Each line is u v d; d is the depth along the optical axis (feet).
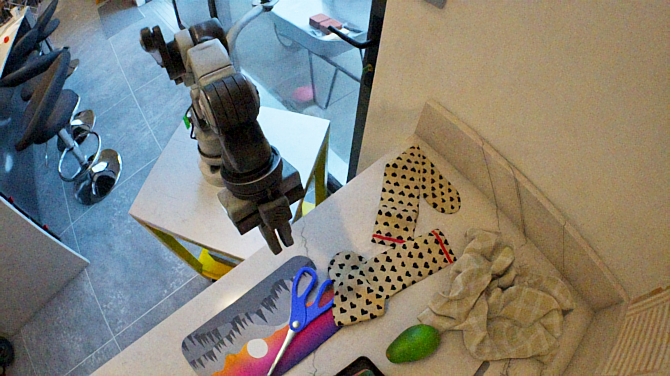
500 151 1.791
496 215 1.918
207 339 1.436
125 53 7.537
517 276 1.615
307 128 2.897
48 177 5.197
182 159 2.662
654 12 0.564
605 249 1.389
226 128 0.743
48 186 5.077
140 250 4.628
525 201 1.708
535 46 1.200
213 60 0.773
